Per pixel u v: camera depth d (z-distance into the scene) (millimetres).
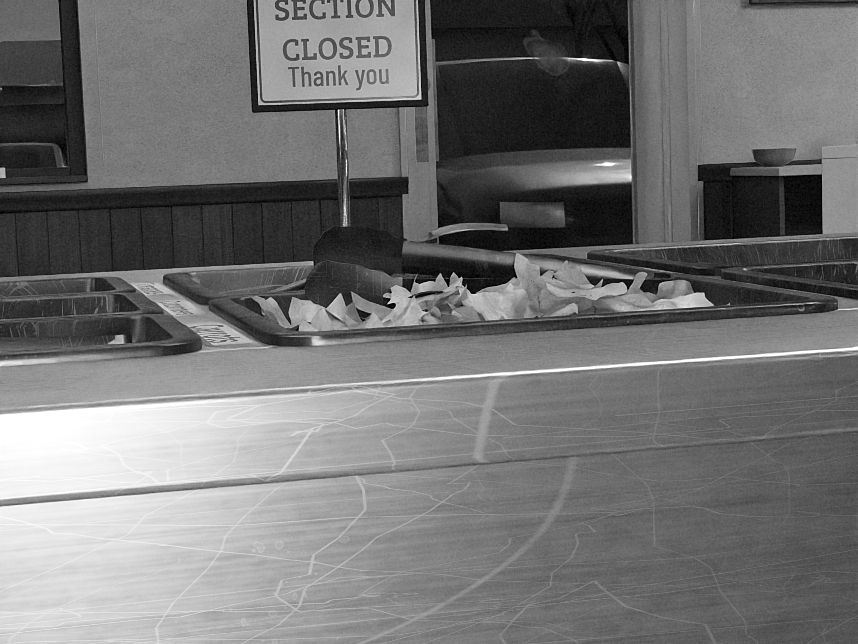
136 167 4906
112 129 4879
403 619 734
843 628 790
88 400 686
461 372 730
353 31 3602
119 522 698
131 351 828
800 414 764
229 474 698
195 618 710
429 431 719
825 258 1485
